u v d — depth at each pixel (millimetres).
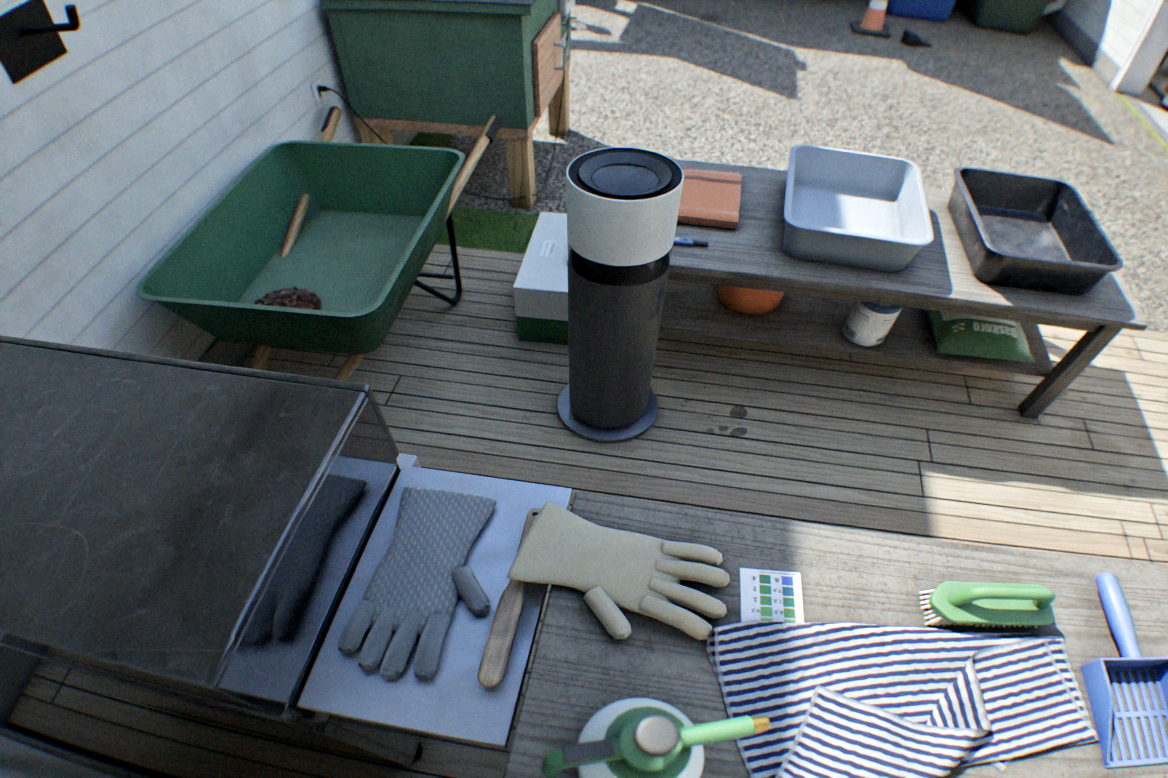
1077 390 2264
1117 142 3613
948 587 815
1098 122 3784
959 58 4348
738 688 762
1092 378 2301
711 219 1914
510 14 2201
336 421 824
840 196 2062
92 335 1619
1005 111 3789
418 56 2380
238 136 2031
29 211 1362
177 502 739
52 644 620
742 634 792
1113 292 1796
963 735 699
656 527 906
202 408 833
